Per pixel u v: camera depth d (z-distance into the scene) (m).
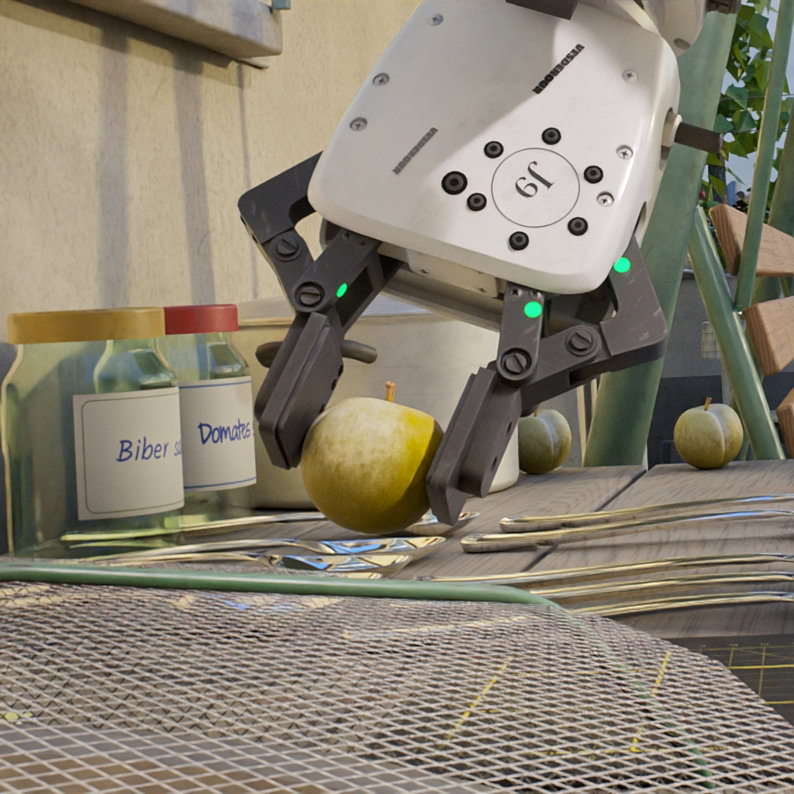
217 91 1.394
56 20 1.118
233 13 1.316
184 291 1.304
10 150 1.048
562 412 2.815
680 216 1.419
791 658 0.578
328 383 0.588
